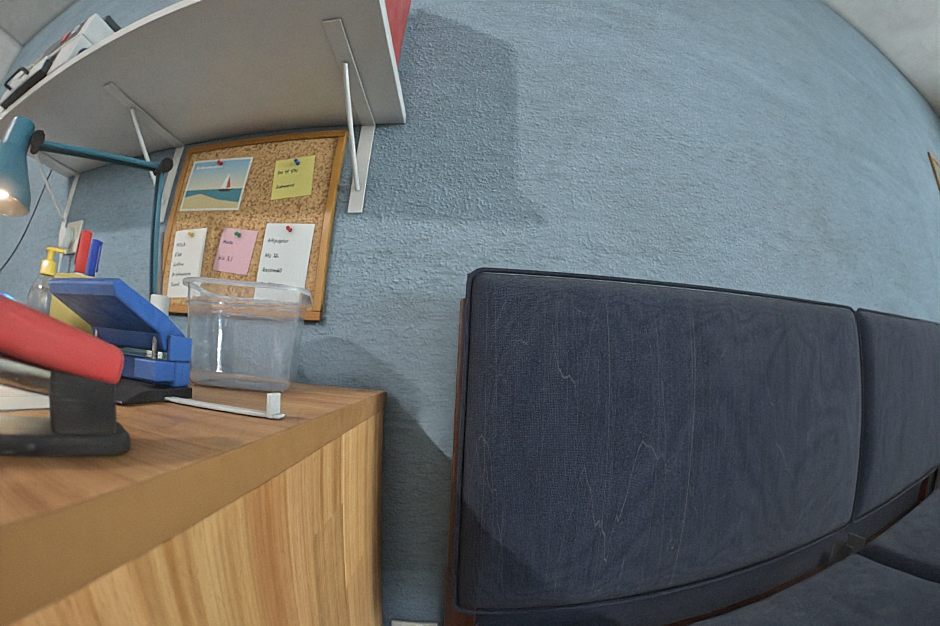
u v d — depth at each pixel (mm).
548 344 437
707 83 627
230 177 575
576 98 609
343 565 308
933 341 455
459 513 416
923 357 442
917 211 630
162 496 94
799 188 606
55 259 563
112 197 580
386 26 375
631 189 590
